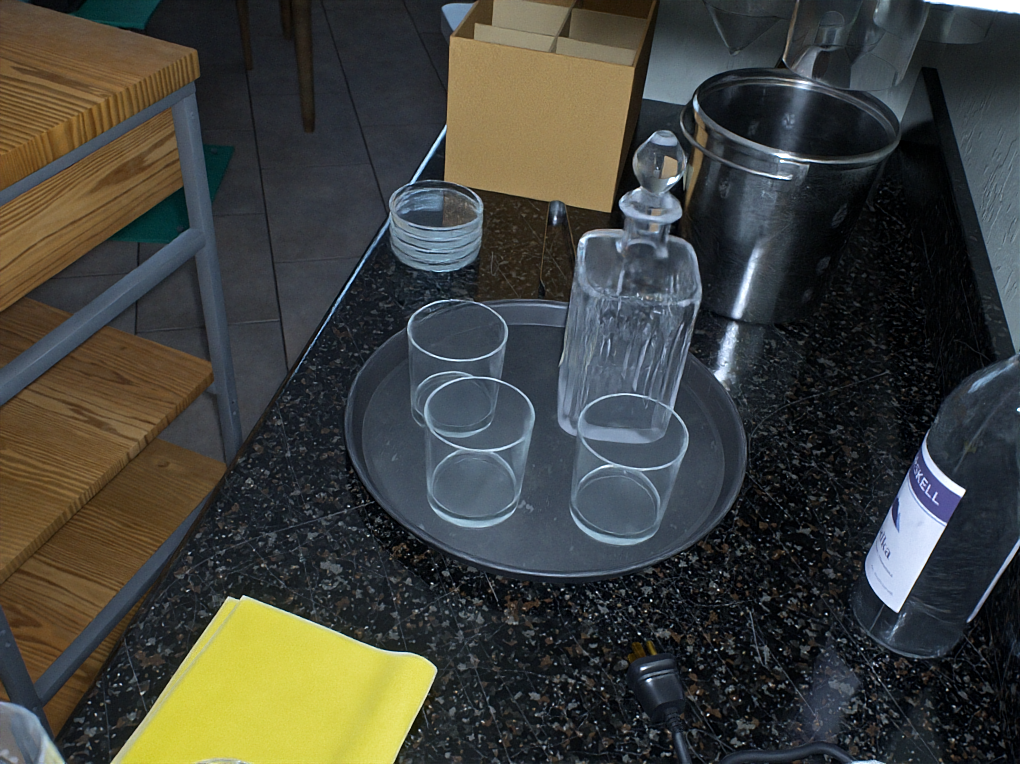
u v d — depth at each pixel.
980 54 1.081
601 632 0.681
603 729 0.625
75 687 1.550
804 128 1.002
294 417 0.819
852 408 0.885
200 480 1.641
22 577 1.469
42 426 1.401
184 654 0.643
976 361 0.828
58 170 1.059
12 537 1.250
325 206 2.813
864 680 0.669
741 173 0.877
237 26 3.734
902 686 0.668
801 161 0.841
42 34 1.185
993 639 0.685
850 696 0.658
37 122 1.022
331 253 2.635
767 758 0.613
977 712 0.658
